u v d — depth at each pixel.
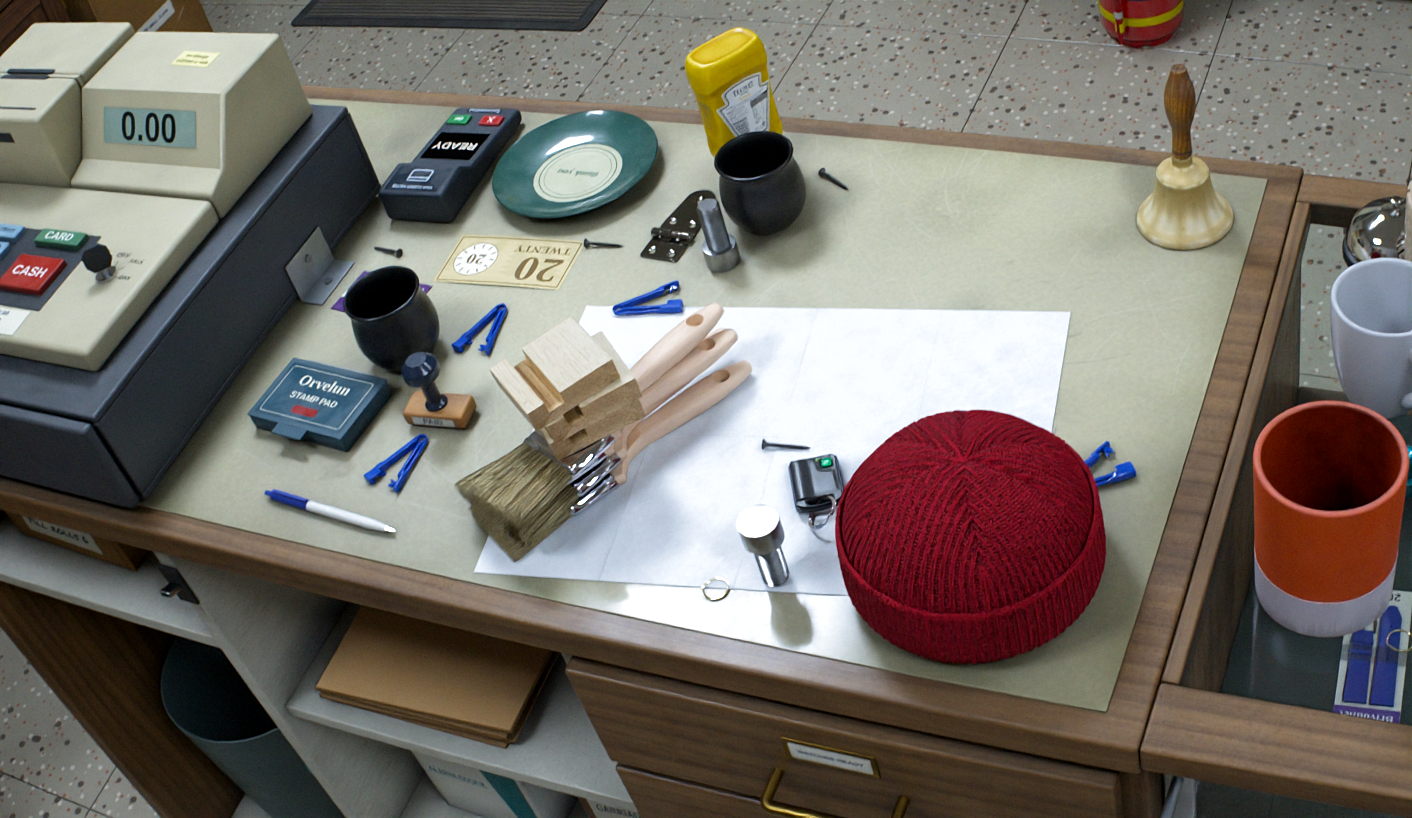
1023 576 1.121
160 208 1.482
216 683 2.096
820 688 1.184
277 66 1.530
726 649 1.217
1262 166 1.490
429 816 1.836
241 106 1.492
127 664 1.959
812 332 1.428
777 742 1.249
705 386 1.379
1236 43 3.170
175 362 1.422
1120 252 1.438
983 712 1.146
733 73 1.484
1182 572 1.200
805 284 1.473
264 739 1.907
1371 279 1.248
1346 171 2.868
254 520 1.382
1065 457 1.170
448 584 1.301
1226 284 1.392
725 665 1.208
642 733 1.315
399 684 1.590
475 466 1.384
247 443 1.450
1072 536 1.140
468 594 1.291
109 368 1.376
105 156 1.537
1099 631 1.175
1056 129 3.067
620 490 1.338
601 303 1.499
